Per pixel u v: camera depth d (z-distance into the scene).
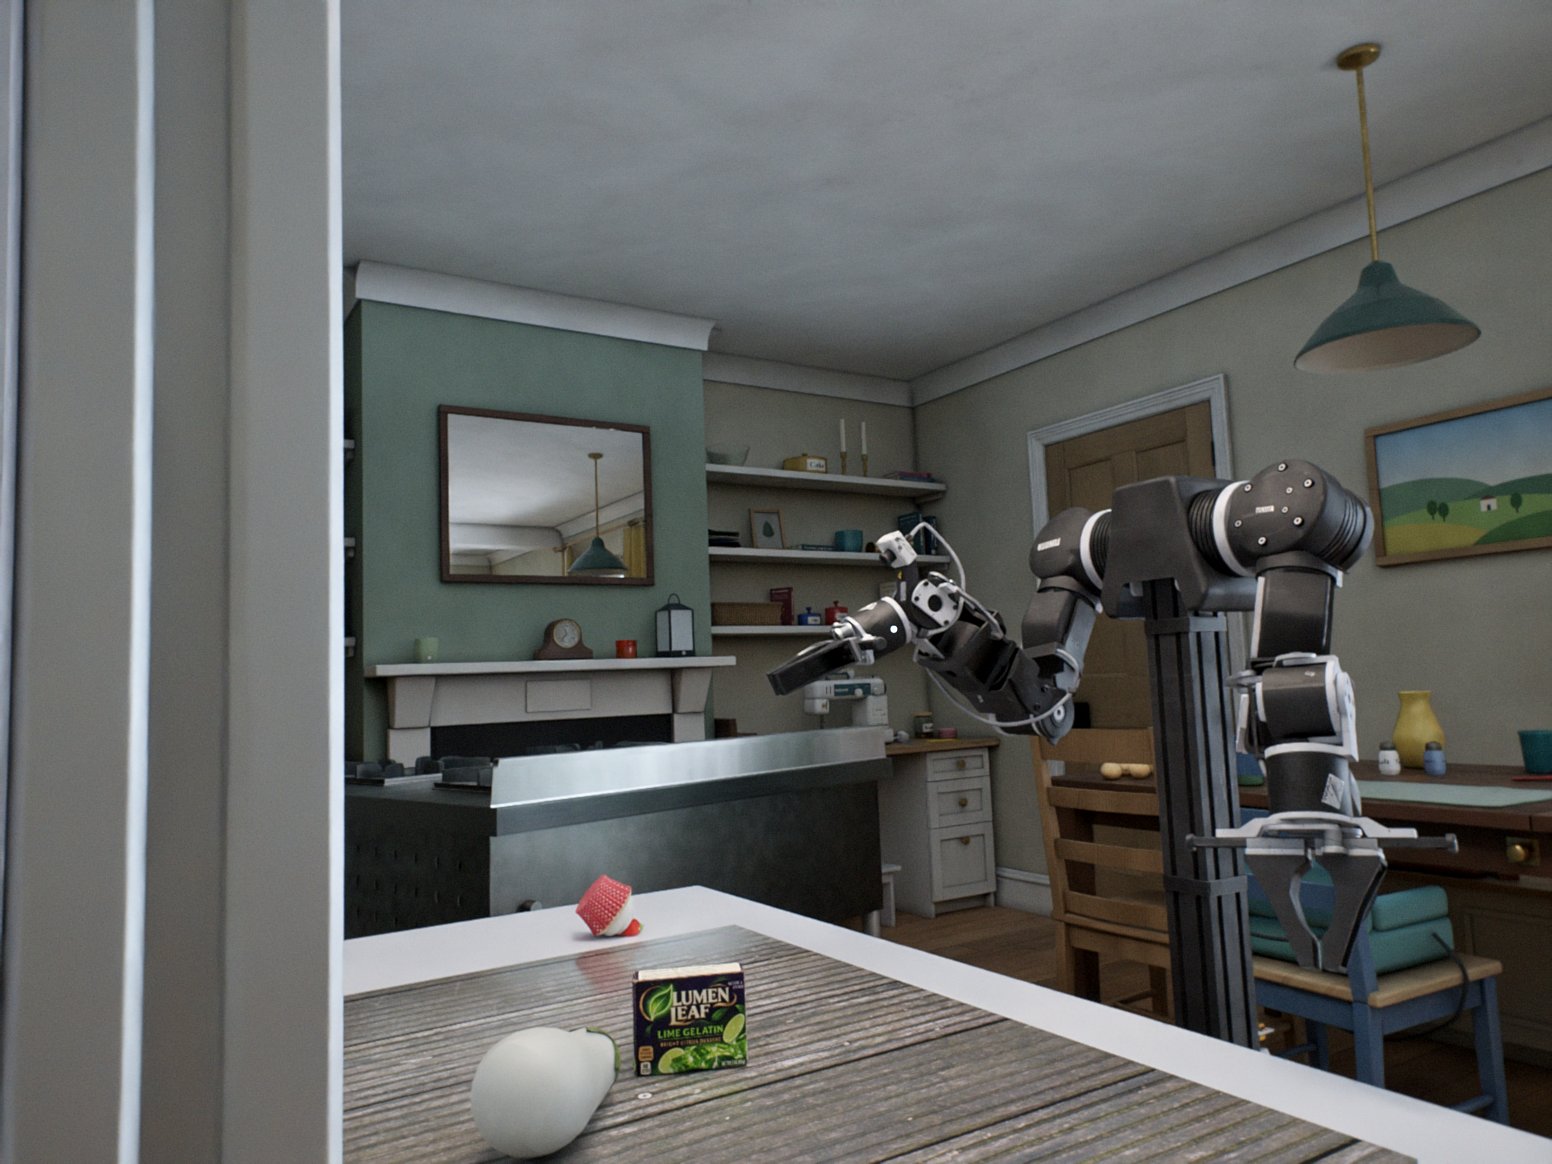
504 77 2.543
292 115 0.122
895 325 4.423
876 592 5.136
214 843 0.117
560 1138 0.666
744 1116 0.740
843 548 4.889
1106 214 3.437
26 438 0.106
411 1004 1.045
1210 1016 1.166
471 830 1.718
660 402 4.206
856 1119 0.727
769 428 4.901
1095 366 4.386
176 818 0.115
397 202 3.159
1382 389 3.403
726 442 4.770
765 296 4.033
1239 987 1.165
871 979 1.063
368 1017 1.009
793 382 4.978
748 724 4.687
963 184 3.185
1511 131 3.021
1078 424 4.437
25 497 0.106
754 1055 0.860
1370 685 3.419
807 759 2.226
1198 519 1.153
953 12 2.365
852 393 5.161
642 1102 0.772
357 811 1.988
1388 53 2.605
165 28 0.122
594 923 1.284
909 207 3.324
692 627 4.014
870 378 5.138
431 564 3.670
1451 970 1.994
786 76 2.584
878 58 2.526
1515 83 2.770
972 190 3.227
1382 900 1.986
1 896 0.102
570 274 3.748
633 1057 0.867
